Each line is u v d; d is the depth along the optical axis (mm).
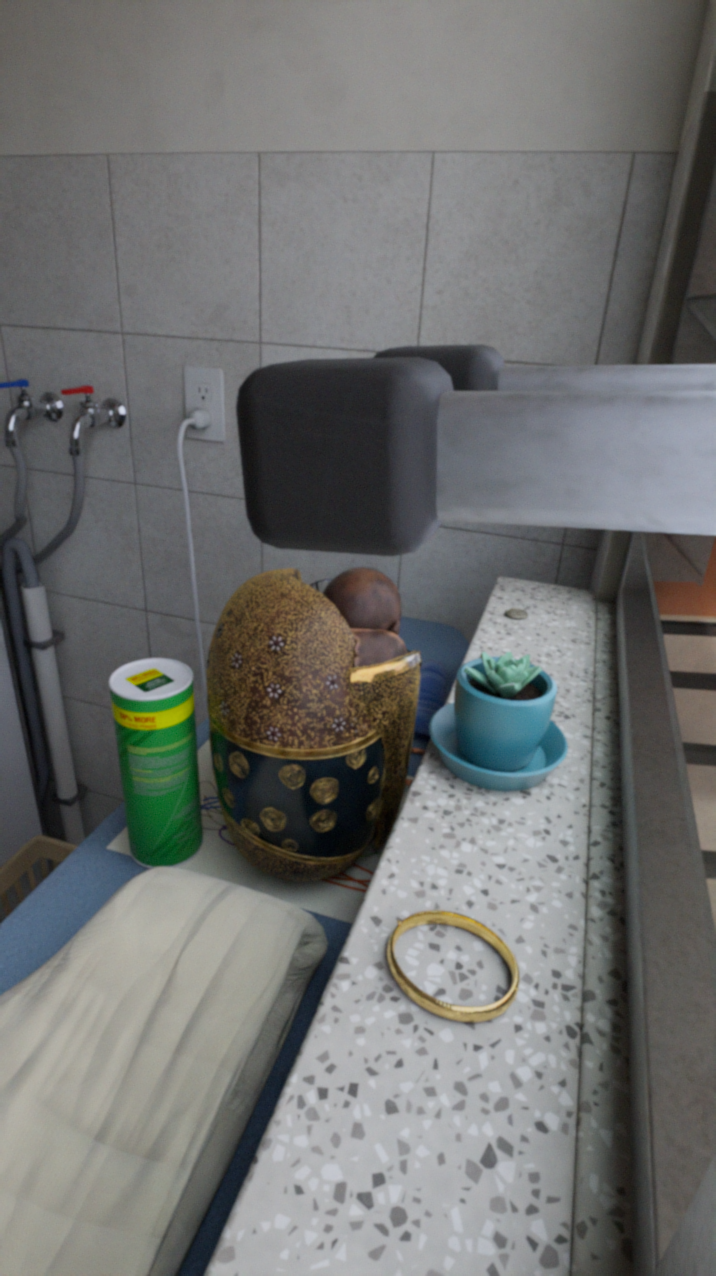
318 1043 303
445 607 1137
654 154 815
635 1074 284
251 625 521
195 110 952
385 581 560
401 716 555
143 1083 385
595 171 840
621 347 908
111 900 476
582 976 343
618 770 499
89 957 438
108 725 1497
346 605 542
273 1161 259
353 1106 279
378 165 910
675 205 697
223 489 1178
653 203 835
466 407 82
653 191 830
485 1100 284
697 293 627
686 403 75
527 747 469
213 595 1272
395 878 394
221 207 994
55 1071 389
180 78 942
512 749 466
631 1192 256
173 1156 345
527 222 884
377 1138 269
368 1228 242
